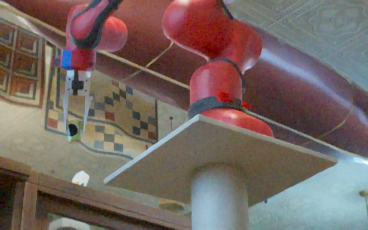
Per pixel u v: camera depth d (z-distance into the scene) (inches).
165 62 157.93
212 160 53.79
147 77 163.28
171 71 161.11
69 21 76.80
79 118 179.39
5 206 64.84
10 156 262.10
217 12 60.56
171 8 59.73
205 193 53.36
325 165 54.92
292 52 171.95
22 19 145.45
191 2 59.58
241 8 184.73
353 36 196.47
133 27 148.92
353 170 277.73
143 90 169.93
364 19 189.42
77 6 76.50
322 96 178.06
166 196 60.04
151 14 149.84
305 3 183.07
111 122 182.88
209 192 53.23
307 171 55.88
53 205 67.51
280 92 171.92
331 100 180.31
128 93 195.26
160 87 167.43
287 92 172.63
